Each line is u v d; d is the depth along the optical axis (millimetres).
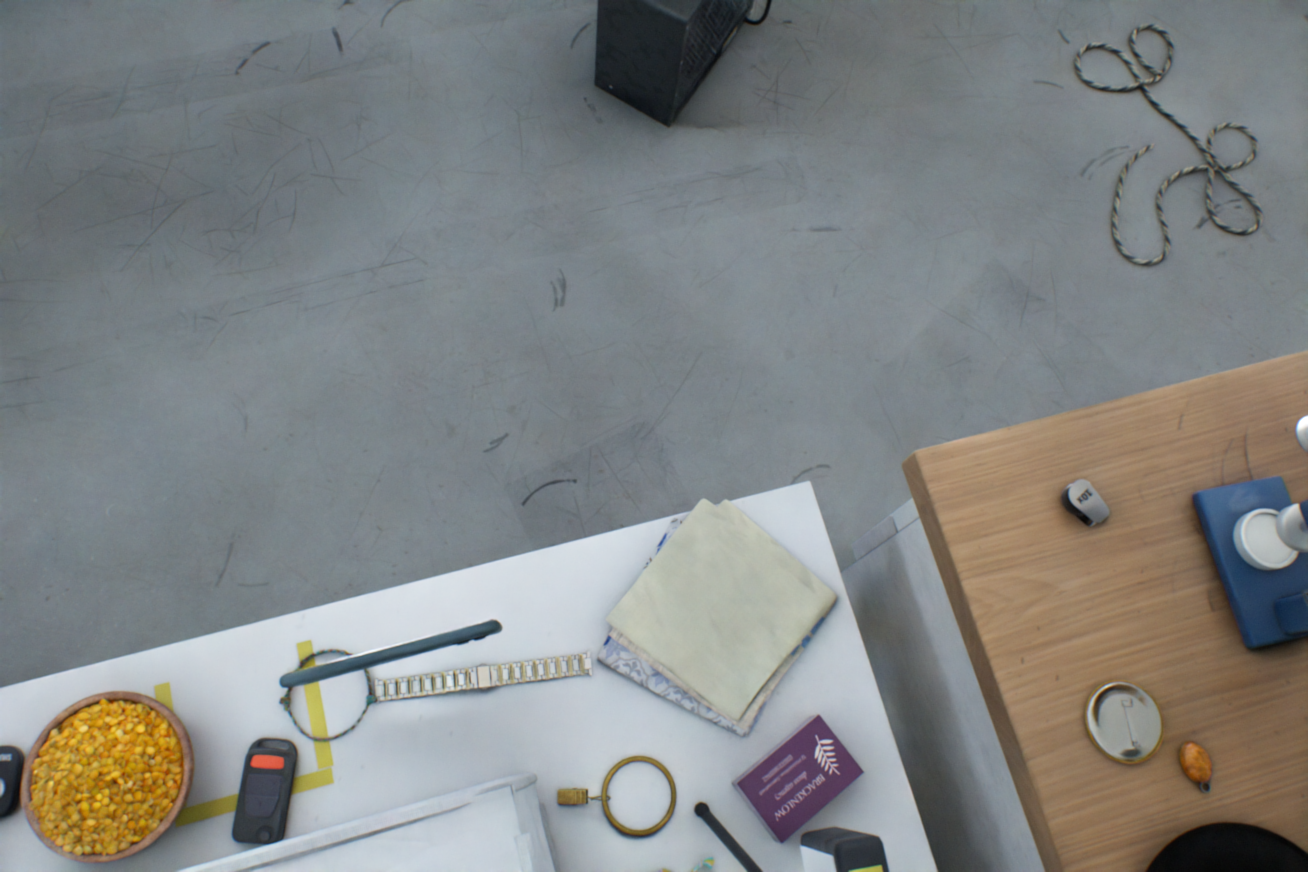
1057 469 845
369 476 1717
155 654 868
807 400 1811
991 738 875
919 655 994
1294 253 1968
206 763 846
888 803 873
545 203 1891
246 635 878
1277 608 800
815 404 1810
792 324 1852
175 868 821
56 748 801
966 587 810
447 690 869
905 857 861
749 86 1996
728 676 880
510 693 878
